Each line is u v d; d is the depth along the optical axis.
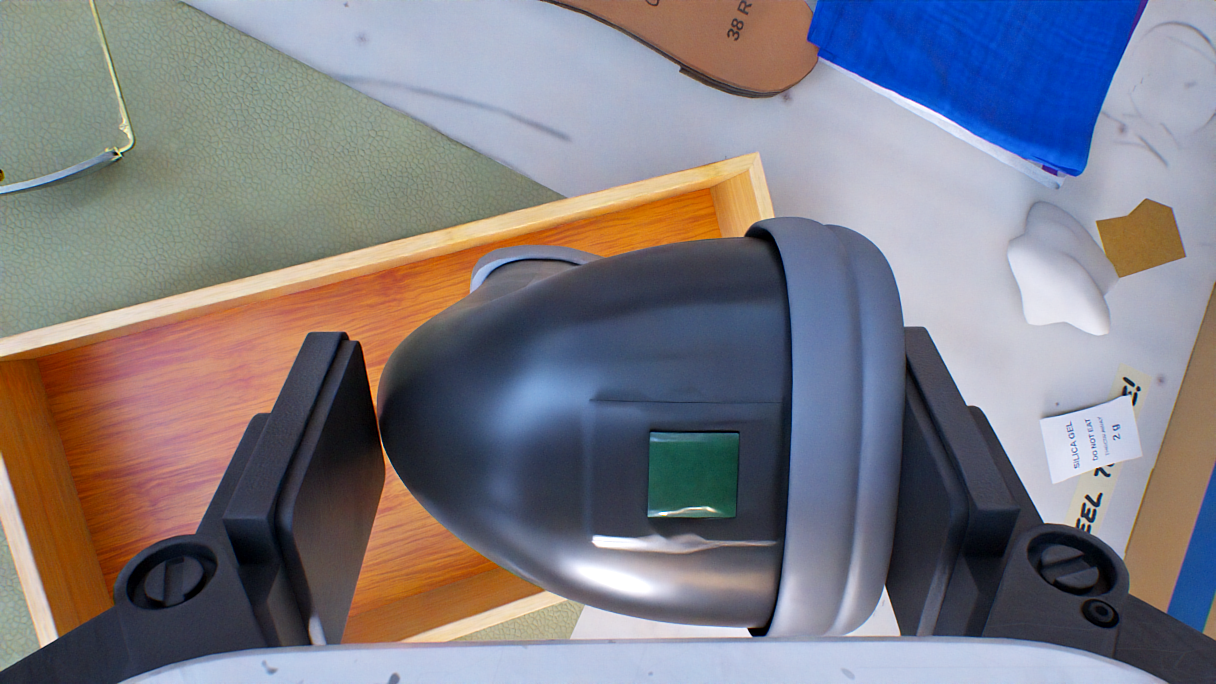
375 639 0.341
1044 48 0.451
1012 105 0.445
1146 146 0.481
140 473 0.360
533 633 0.404
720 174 0.360
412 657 0.074
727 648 0.075
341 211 0.386
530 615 0.404
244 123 0.377
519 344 0.124
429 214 0.394
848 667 0.073
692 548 0.125
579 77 0.413
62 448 0.353
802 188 0.437
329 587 0.120
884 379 0.120
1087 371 0.473
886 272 0.125
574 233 0.399
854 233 0.130
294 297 0.373
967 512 0.107
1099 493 0.474
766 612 0.131
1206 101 0.489
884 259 0.127
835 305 0.120
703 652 0.075
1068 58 0.453
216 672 0.073
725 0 0.414
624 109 0.418
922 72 0.429
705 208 0.412
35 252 0.360
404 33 0.396
